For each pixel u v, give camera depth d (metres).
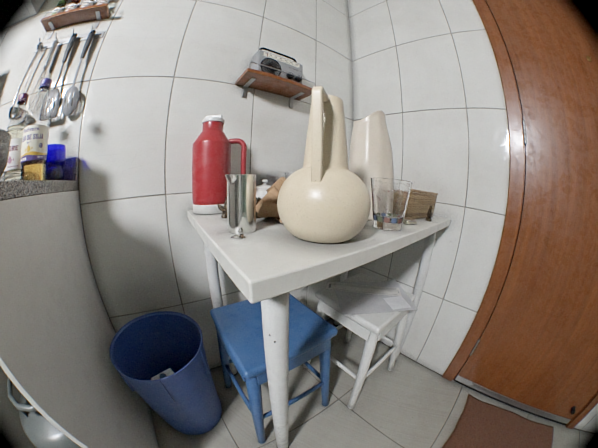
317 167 0.235
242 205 0.306
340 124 0.255
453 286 0.653
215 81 0.527
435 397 0.549
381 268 0.953
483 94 0.418
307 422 0.533
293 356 0.421
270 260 0.214
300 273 0.198
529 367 0.304
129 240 0.486
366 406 0.588
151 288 0.554
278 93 0.666
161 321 0.546
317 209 0.239
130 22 0.247
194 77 0.479
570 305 0.209
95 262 0.416
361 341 0.993
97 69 0.261
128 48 0.297
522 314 0.390
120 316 0.485
